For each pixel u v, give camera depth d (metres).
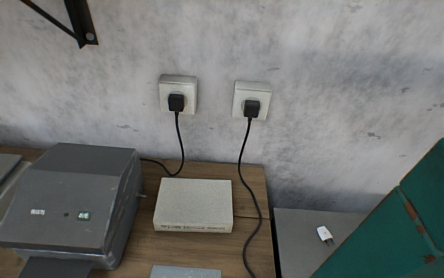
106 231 0.460
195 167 0.766
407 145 0.715
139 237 0.592
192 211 0.598
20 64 0.594
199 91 0.624
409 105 0.621
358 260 0.331
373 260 0.301
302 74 0.578
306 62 0.557
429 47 0.520
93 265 0.515
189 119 0.687
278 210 0.776
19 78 0.621
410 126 0.667
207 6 0.487
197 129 0.711
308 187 0.875
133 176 0.587
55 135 0.756
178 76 0.590
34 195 0.484
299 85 0.598
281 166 0.804
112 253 0.496
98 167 0.530
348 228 0.745
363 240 0.324
